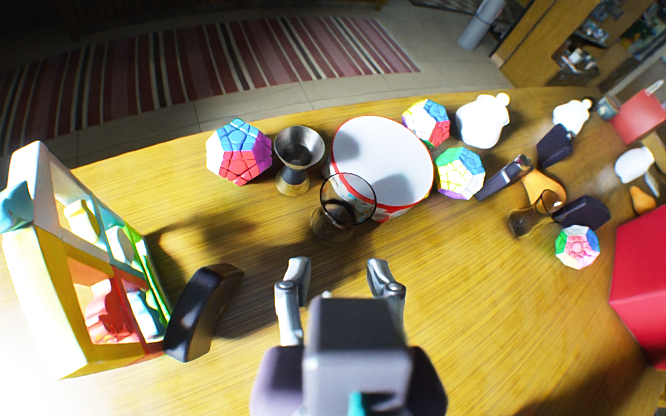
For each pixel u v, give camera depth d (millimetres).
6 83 994
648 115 760
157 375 222
